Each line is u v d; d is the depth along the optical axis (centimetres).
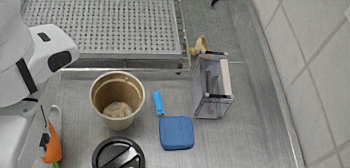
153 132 55.4
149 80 61.5
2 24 23.3
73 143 51.7
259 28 62.2
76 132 52.9
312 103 45.9
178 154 53.8
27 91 29.3
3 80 26.3
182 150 54.4
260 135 58.5
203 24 72.7
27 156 33.1
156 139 54.8
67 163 49.6
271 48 59.6
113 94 55.2
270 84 55.9
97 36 60.9
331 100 41.1
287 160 49.1
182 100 60.1
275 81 55.0
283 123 50.9
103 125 54.6
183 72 60.5
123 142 48.9
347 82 37.7
